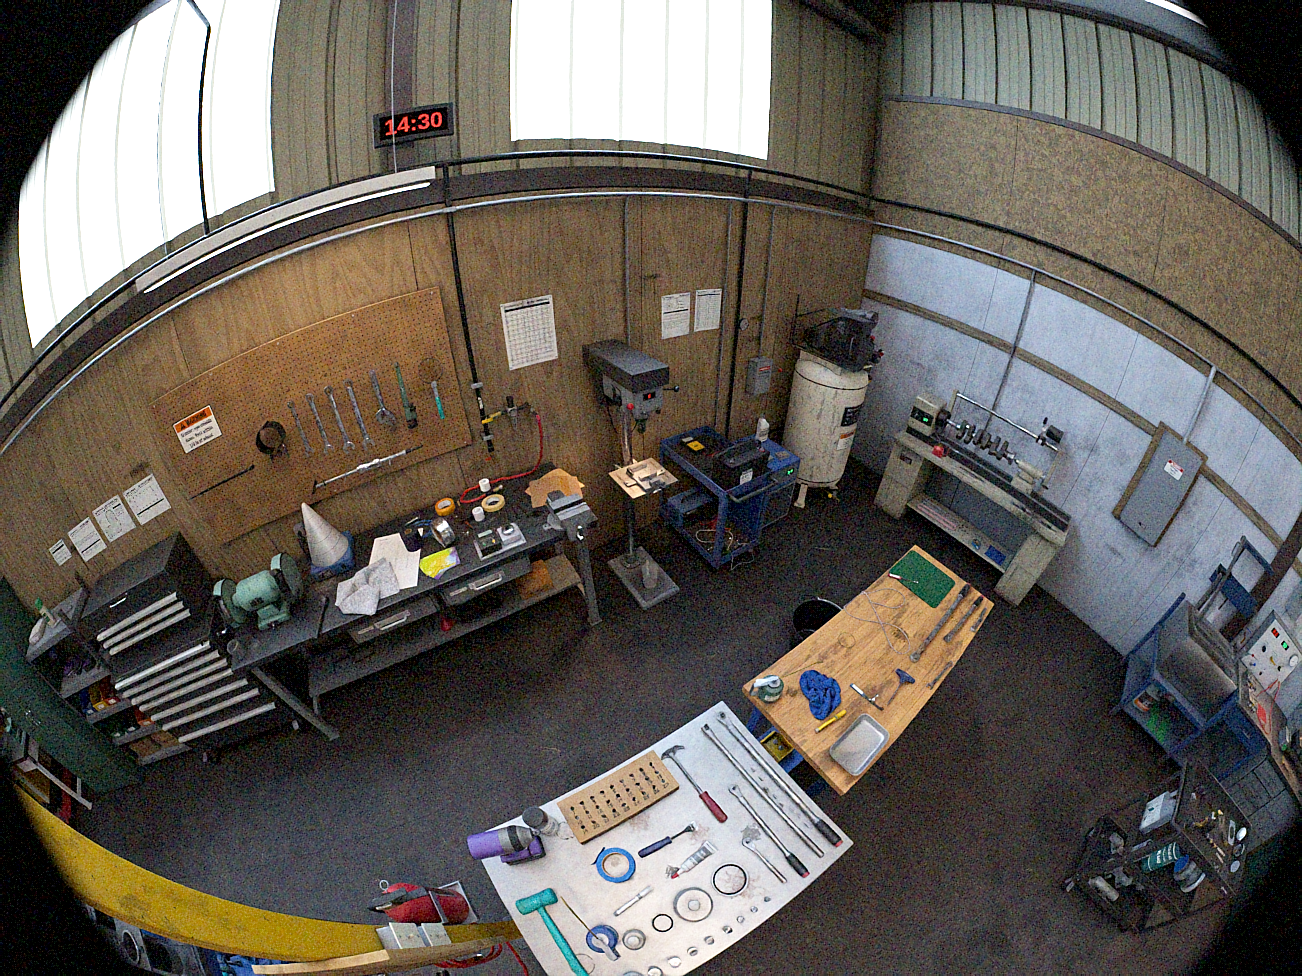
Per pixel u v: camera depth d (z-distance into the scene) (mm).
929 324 3037
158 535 1146
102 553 857
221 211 894
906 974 900
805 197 2512
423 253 1522
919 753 1891
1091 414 2070
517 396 2210
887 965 971
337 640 2205
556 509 1929
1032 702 1994
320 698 1998
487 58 1205
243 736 1483
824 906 1301
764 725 2129
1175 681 1262
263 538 1626
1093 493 2204
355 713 1978
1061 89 1135
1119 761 1420
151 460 1015
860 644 1590
